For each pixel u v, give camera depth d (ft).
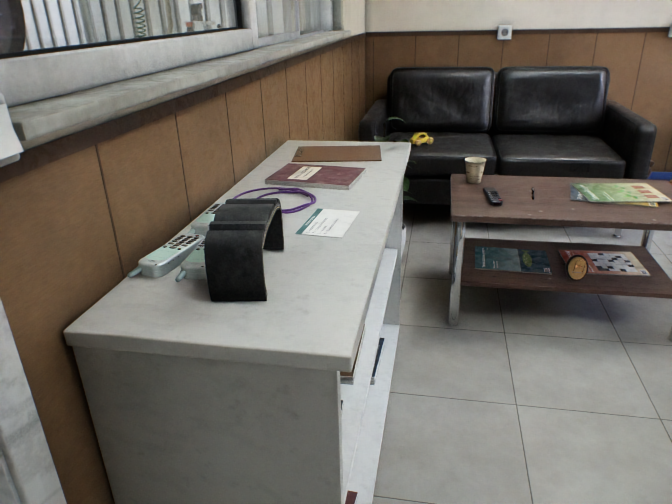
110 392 2.510
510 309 7.028
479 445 4.886
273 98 5.148
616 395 5.457
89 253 2.543
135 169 2.888
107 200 2.655
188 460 2.603
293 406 2.343
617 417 5.170
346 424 3.400
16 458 2.111
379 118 9.305
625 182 6.988
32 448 2.179
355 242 3.165
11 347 2.042
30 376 2.210
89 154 2.504
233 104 4.180
